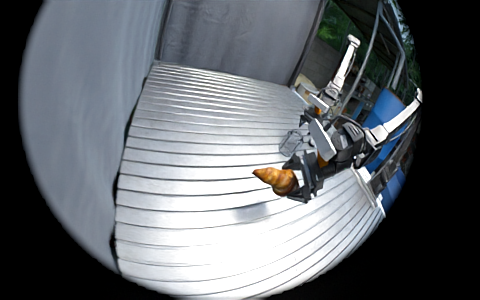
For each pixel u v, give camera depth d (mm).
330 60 2922
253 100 933
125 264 125
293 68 1296
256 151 571
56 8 55
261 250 253
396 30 844
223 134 609
